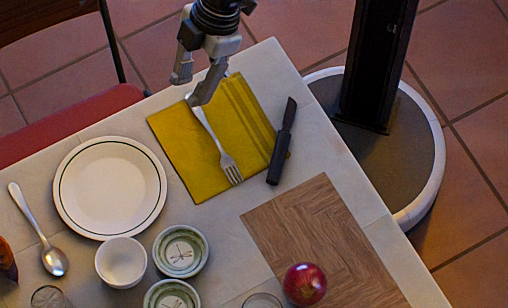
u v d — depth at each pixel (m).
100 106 2.690
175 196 2.293
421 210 2.904
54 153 2.322
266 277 2.233
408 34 2.608
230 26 1.798
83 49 3.273
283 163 2.308
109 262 2.225
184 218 2.275
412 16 2.544
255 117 2.359
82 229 2.245
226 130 2.347
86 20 3.309
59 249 2.240
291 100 2.362
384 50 2.662
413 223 2.934
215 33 1.791
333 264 2.244
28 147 2.648
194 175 2.307
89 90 3.224
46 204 2.281
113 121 2.352
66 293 2.213
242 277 2.232
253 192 2.299
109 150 2.315
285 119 2.345
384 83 2.779
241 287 2.224
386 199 2.898
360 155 2.942
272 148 2.333
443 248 3.069
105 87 3.228
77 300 2.208
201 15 1.785
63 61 3.258
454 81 3.258
